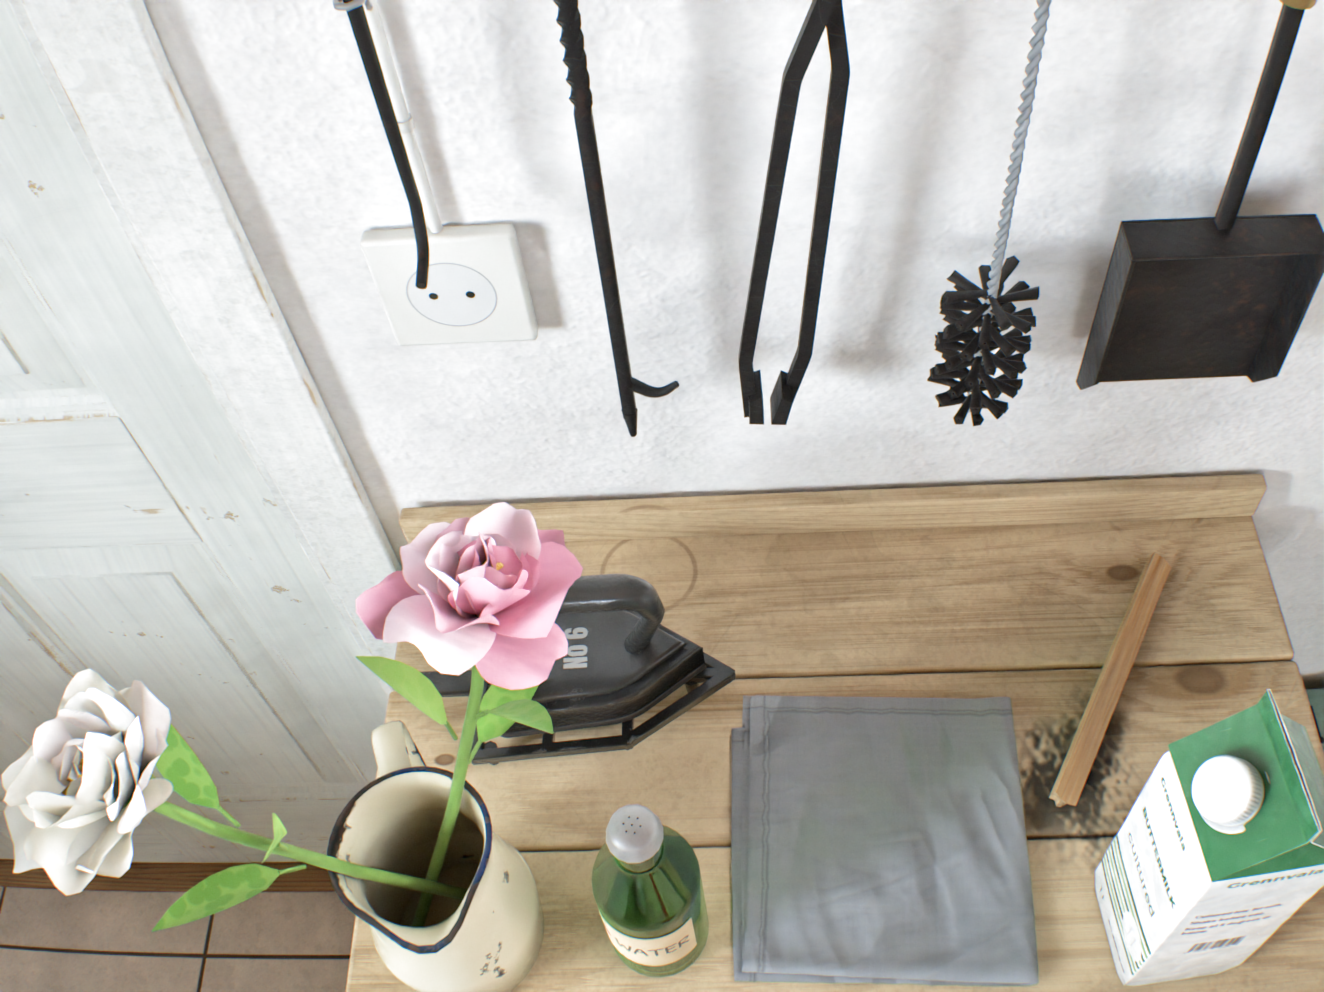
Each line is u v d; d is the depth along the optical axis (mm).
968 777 781
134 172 640
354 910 610
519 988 728
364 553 930
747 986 721
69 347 826
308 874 1601
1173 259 622
